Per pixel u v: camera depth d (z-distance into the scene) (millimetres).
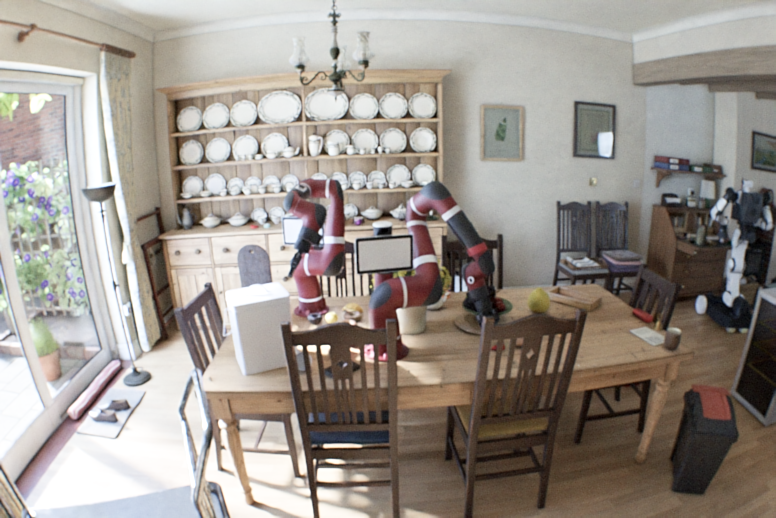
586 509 1839
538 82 4031
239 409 1758
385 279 1872
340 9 3624
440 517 1895
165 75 3713
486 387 1753
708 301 3910
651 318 2166
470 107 4065
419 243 1925
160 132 3875
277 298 1790
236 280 3908
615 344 1976
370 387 1718
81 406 2509
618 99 4126
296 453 2140
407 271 2071
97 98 2752
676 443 2025
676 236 4246
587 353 1911
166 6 2863
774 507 1437
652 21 3275
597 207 4371
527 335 1576
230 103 3832
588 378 1854
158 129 3863
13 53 1638
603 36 3907
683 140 4302
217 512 1553
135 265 3293
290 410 1775
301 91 3863
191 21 3423
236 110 3844
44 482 1789
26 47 1754
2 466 1155
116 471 2042
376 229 1818
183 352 3550
